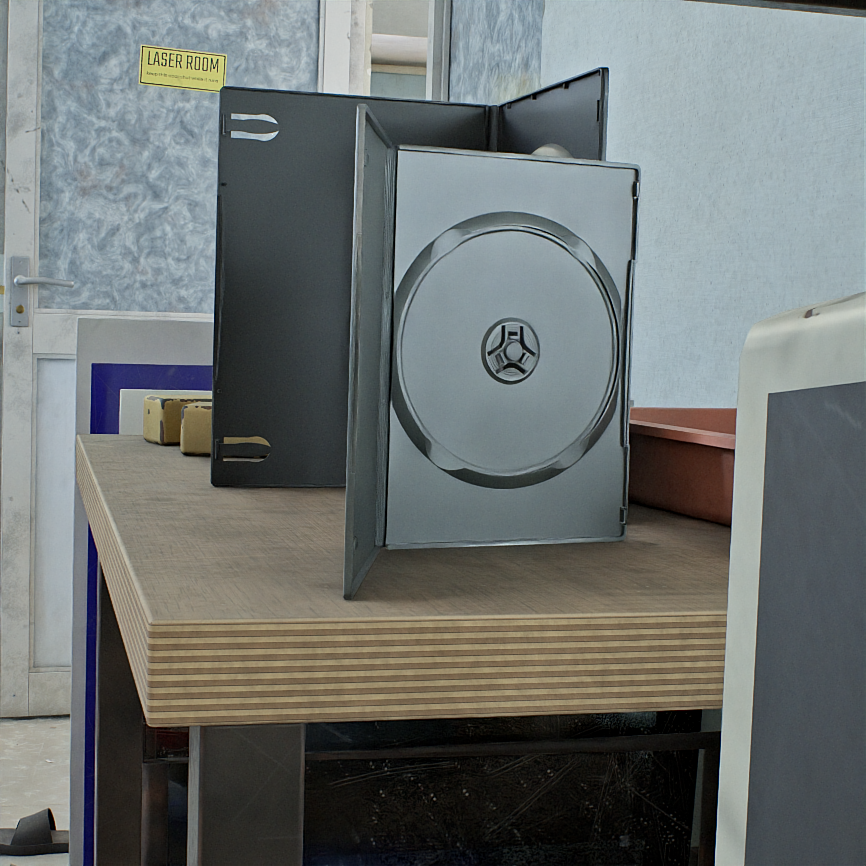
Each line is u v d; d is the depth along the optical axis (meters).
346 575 0.464
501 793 1.228
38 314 3.541
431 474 0.576
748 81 1.297
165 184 3.629
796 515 0.154
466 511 0.584
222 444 0.754
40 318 3.544
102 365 1.426
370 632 0.442
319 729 1.183
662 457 0.705
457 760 1.215
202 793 0.439
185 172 3.642
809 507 0.151
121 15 3.565
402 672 0.445
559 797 1.241
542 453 0.595
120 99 3.579
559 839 1.247
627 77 1.561
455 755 1.189
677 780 1.265
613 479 0.610
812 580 0.150
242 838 0.442
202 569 0.513
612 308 0.603
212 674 0.431
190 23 3.618
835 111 1.156
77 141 3.555
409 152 0.562
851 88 1.133
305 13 3.705
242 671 0.433
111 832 1.045
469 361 0.579
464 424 0.580
